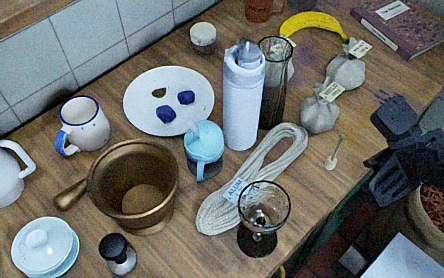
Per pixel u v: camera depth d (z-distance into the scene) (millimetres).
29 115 909
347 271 1502
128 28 966
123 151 712
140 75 940
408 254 882
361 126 897
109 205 698
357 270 1483
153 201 761
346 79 912
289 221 772
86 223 763
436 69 996
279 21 1082
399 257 878
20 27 514
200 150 729
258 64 676
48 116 897
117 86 948
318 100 802
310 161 845
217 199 766
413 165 571
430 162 526
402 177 615
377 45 1038
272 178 806
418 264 870
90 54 930
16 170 750
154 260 727
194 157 747
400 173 596
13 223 760
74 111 837
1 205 765
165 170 719
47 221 719
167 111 870
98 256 729
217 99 932
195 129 717
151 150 714
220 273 716
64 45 862
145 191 772
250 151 856
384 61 1008
